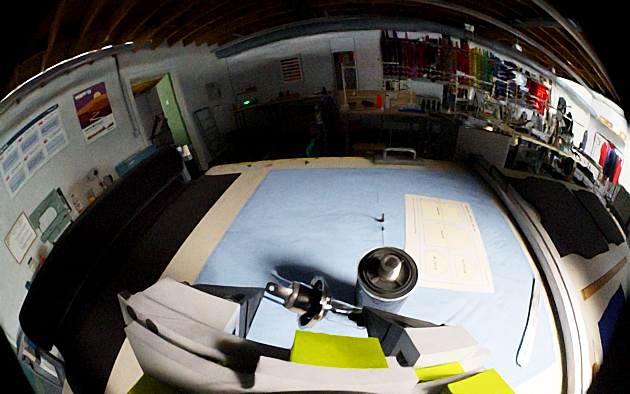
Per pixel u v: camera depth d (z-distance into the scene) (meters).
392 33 2.402
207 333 0.052
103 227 0.420
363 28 2.338
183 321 0.052
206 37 2.256
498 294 0.232
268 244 0.444
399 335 0.077
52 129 0.536
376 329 0.104
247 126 4.391
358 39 2.666
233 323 0.069
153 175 0.650
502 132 1.101
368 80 3.189
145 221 0.668
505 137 1.091
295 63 3.196
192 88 2.636
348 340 0.052
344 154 2.923
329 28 2.411
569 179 1.175
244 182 0.714
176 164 0.775
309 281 0.354
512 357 0.129
